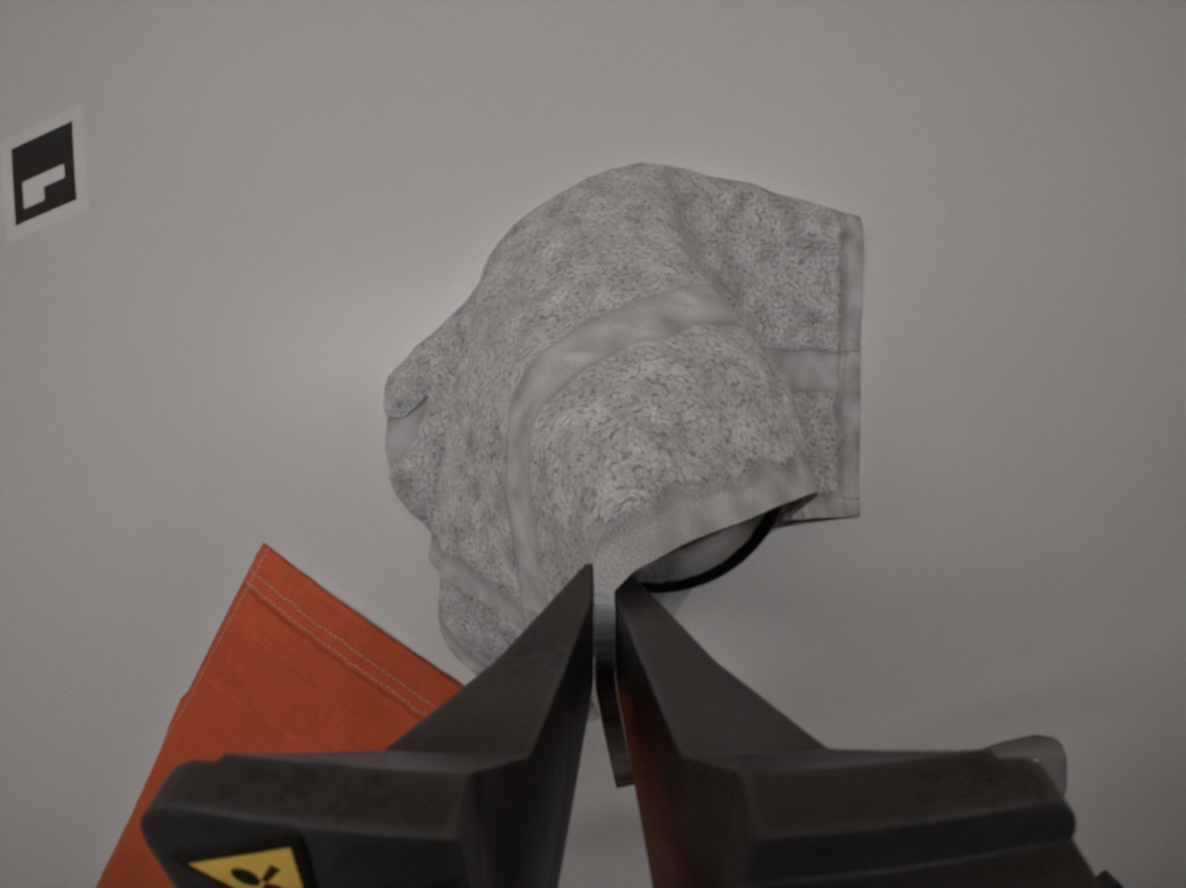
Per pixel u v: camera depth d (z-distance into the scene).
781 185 0.255
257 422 0.274
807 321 0.251
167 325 0.273
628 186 0.221
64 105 0.268
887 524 0.263
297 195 0.266
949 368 0.257
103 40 0.265
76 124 0.268
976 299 0.254
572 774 0.096
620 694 0.110
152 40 0.264
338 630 0.274
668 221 0.212
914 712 0.268
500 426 0.170
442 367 0.247
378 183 0.264
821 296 0.249
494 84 0.258
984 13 0.244
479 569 0.198
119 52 0.265
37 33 0.266
